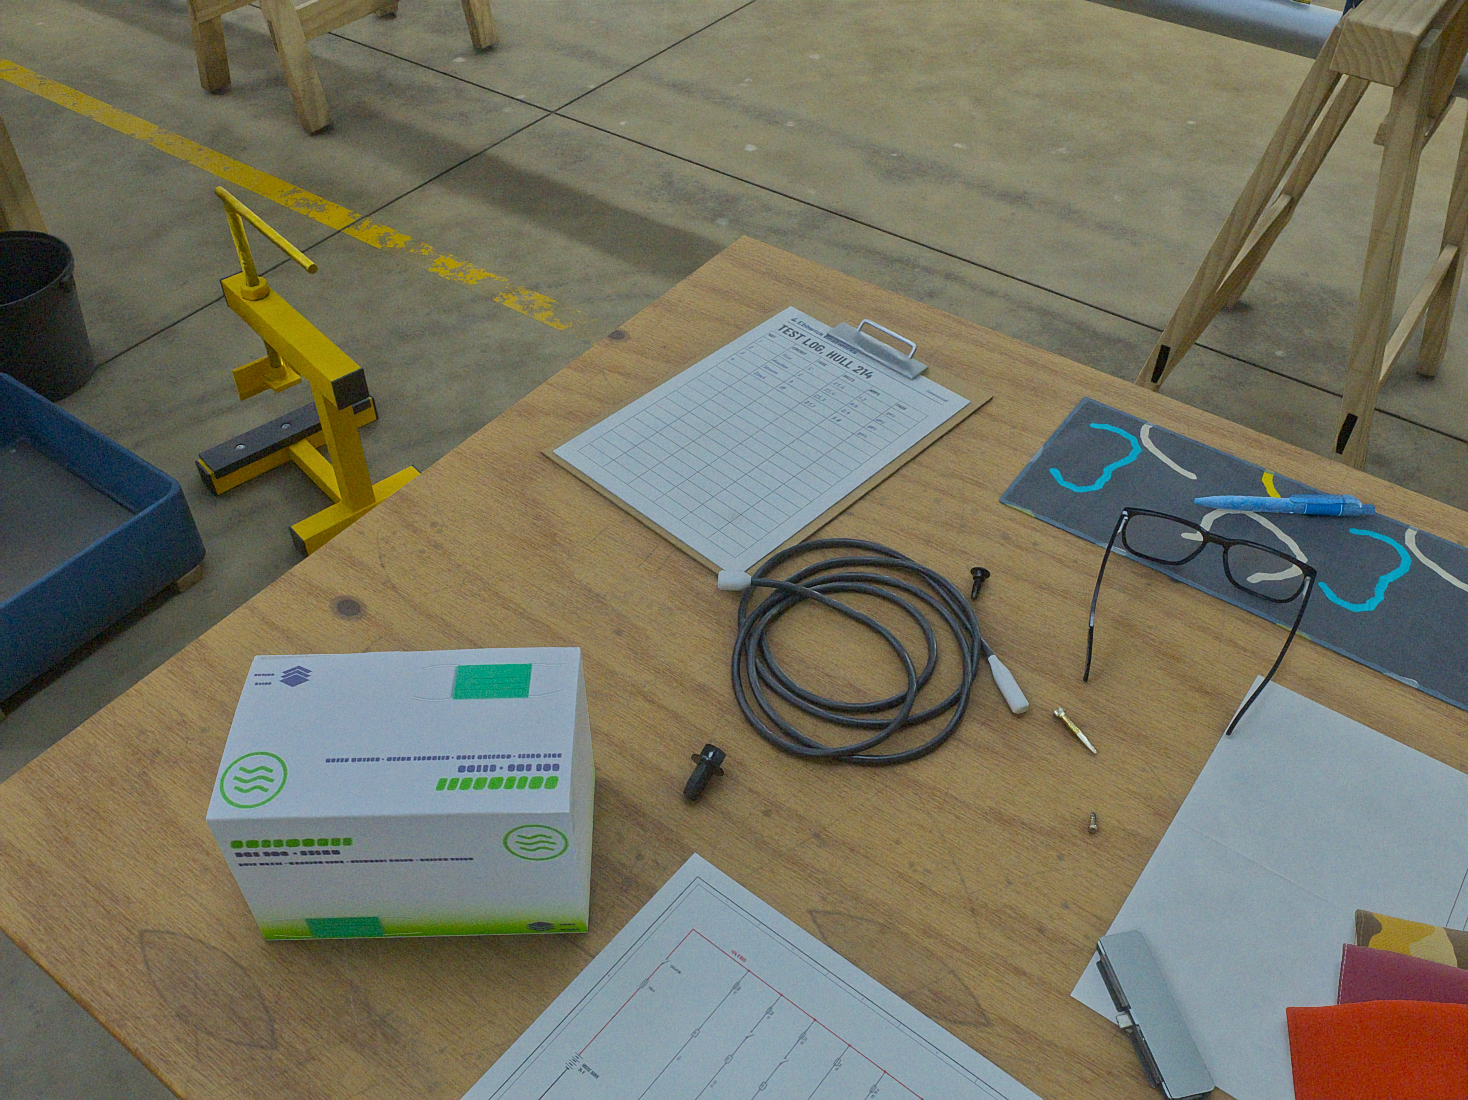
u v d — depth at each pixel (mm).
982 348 1176
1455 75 2195
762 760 846
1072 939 754
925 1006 725
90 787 829
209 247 2794
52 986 1574
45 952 746
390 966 741
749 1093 688
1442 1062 676
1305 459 1066
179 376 2461
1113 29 3639
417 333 2564
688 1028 714
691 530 996
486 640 920
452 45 3546
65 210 2907
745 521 1004
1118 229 2857
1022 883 781
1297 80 3408
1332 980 735
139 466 2012
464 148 3118
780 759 846
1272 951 748
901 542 994
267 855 688
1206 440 1083
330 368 1892
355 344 2537
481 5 3448
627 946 750
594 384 1136
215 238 2820
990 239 2825
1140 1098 687
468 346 2533
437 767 684
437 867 702
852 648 916
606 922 761
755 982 733
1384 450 2314
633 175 3024
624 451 1064
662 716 872
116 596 1942
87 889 776
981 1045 708
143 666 1942
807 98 3317
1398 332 2095
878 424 1090
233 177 3014
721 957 745
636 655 911
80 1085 1486
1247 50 3542
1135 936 746
